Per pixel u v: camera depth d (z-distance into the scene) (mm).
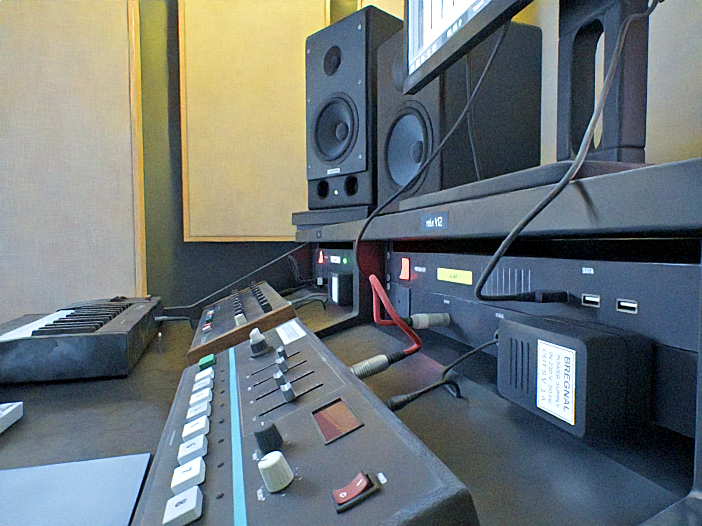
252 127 2034
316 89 1124
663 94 1271
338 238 808
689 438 276
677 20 1228
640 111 430
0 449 448
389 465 226
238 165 2026
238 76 2010
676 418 245
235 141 2018
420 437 329
